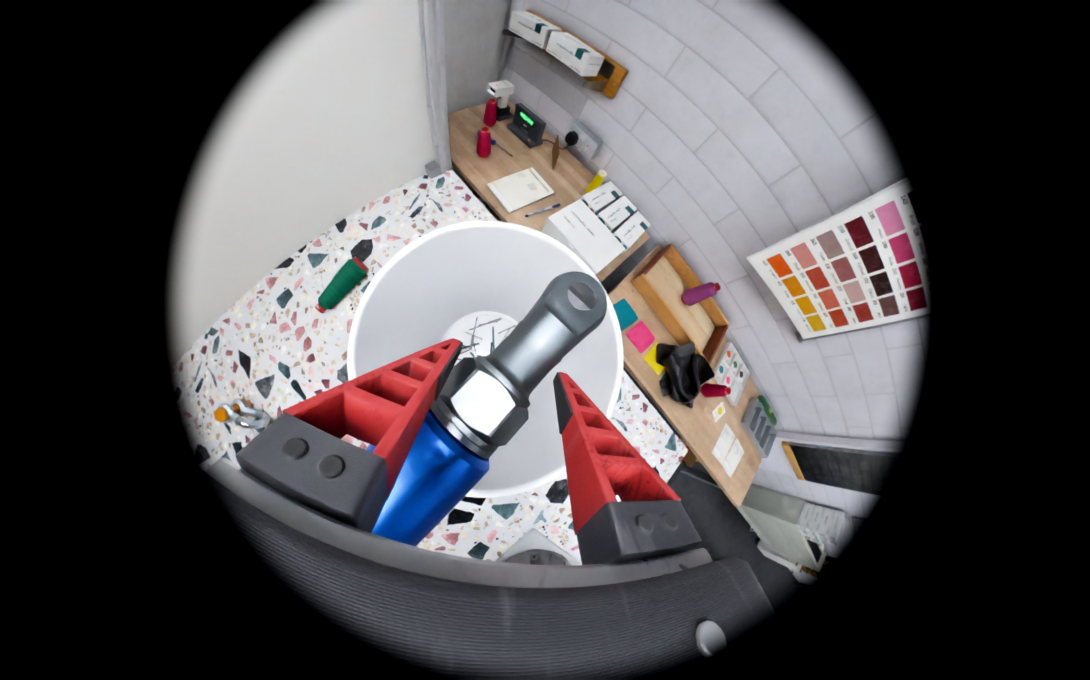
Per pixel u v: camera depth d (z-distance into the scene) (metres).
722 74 0.388
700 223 0.725
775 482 1.104
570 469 0.063
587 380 0.320
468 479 0.069
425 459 0.063
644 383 0.736
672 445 0.648
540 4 0.518
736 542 1.527
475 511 0.461
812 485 0.830
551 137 0.926
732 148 0.497
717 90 0.423
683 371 0.708
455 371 0.091
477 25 0.589
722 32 0.314
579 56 0.504
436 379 0.066
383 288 0.226
